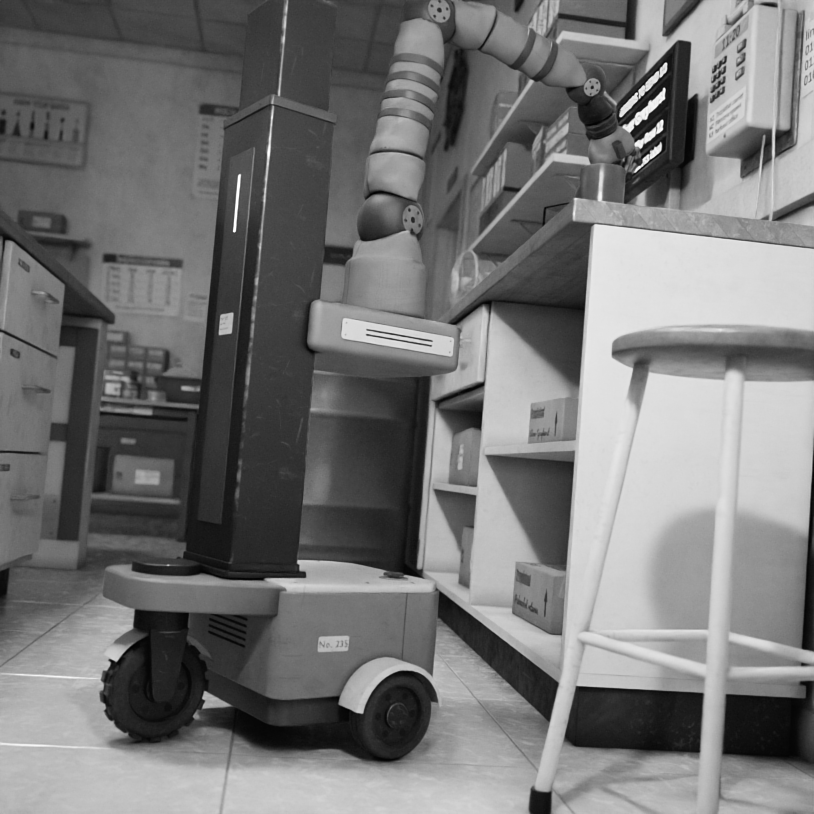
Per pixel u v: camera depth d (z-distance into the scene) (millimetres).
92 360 3543
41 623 2406
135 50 7343
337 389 3047
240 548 1493
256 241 1517
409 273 1684
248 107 1582
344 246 7517
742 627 1693
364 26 6736
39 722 1547
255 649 1490
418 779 1412
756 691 1691
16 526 2556
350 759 1484
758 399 1715
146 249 7331
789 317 1728
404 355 1633
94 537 4877
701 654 1682
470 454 2721
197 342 7348
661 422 1691
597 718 1664
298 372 1549
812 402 1727
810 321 1733
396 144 1709
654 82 2410
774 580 1704
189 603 1425
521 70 1865
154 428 6815
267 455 1519
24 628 2323
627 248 1697
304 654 1458
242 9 6629
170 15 6814
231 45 7216
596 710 1665
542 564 2319
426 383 3371
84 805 1203
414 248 1705
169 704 1504
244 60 1654
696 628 1683
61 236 7050
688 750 1682
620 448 1304
